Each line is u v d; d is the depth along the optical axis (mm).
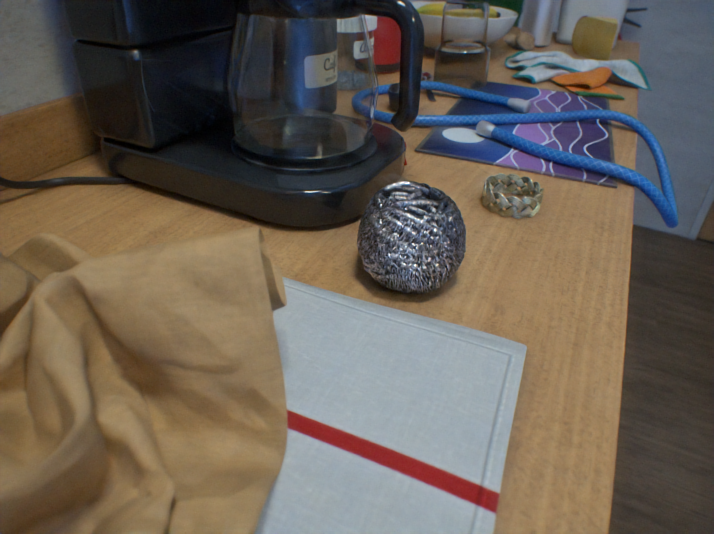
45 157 455
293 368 254
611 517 1104
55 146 461
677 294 1817
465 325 293
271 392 208
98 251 350
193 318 194
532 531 191
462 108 644
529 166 488
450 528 186
